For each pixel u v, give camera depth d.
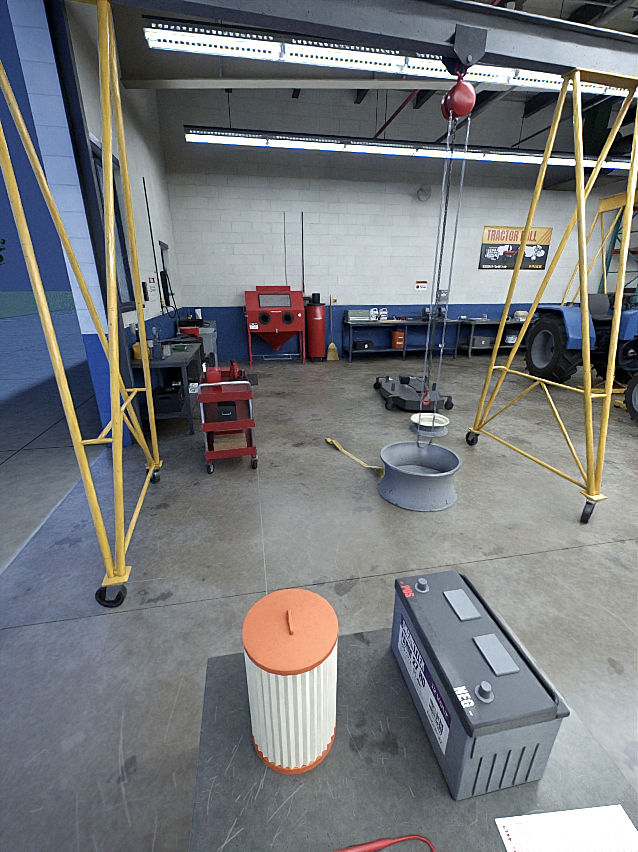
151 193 5.793
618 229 9.000
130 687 1.627
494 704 0.573
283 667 0.564
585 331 2.530
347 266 8.271
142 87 4.754
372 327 8.861
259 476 3.416
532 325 8.875
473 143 7.870
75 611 2.006
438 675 0.639
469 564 2.340
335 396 5.856
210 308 8.054
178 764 1.366
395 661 0.850
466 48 2.079
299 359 8.754
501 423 4.713
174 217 7.348
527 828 0.588
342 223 7.946
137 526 2.711
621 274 2.550
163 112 6.752
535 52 2.229
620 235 9.200
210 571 2.285
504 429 4.517
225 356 8.468
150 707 1.550
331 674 0.623
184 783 1.314
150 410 2.901
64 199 3.201
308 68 4.932
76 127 3.097
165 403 4.302
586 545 2.509
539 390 6.177
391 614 1.986
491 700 0.577
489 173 8.137
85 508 2.929
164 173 6.949
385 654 0.866
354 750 0.687
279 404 5.468
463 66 2.145
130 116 4.901
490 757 0.588
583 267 2.464
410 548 2.482
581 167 2.367
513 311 9.385
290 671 0.562
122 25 4.461
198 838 0.578
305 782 0.643
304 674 0.572
